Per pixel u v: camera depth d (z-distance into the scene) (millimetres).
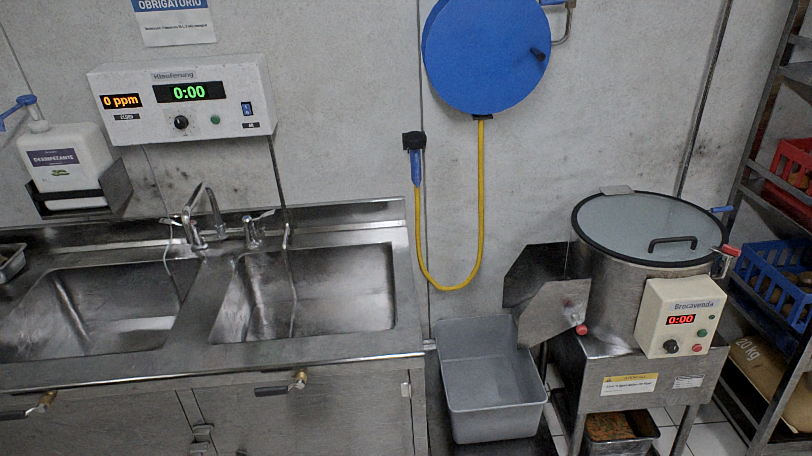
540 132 1679
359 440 1464
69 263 1702
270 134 1492
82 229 1734
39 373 1286
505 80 1405
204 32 1446
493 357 2037
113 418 1351
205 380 1265
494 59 1374
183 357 1303
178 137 1478
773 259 2022
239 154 1653
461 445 1715
